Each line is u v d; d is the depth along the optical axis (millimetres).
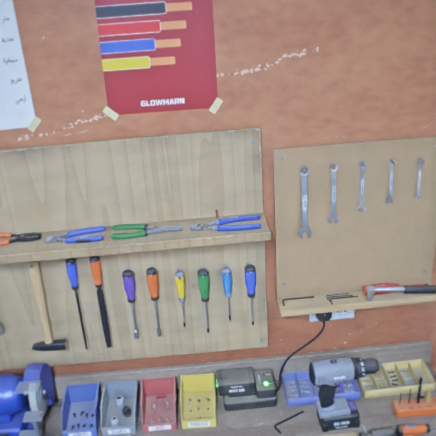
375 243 1801
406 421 1781
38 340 1857
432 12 1531
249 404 1865
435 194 1743
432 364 2042
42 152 1596
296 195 1716
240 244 1756
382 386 1917
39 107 1573
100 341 1873
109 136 1621
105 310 1777
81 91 1563
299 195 1717
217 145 1621
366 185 1716
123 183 1650
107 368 1957
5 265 1736
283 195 1713
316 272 1832
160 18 1495
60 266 1749
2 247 1622
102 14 1482
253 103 1607
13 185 1631
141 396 1857
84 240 1596
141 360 1952
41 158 1603
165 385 1946
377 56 1572
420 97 1628
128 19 1491
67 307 1811
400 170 1703
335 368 1686
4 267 1739
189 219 1704
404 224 1780
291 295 1862
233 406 1864
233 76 1572
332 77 1590
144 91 1573
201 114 1611
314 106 1621
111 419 1829
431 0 1517
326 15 1519
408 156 1686
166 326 1864
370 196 1732
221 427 1816
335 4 1508
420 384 1771
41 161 1607
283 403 1893
